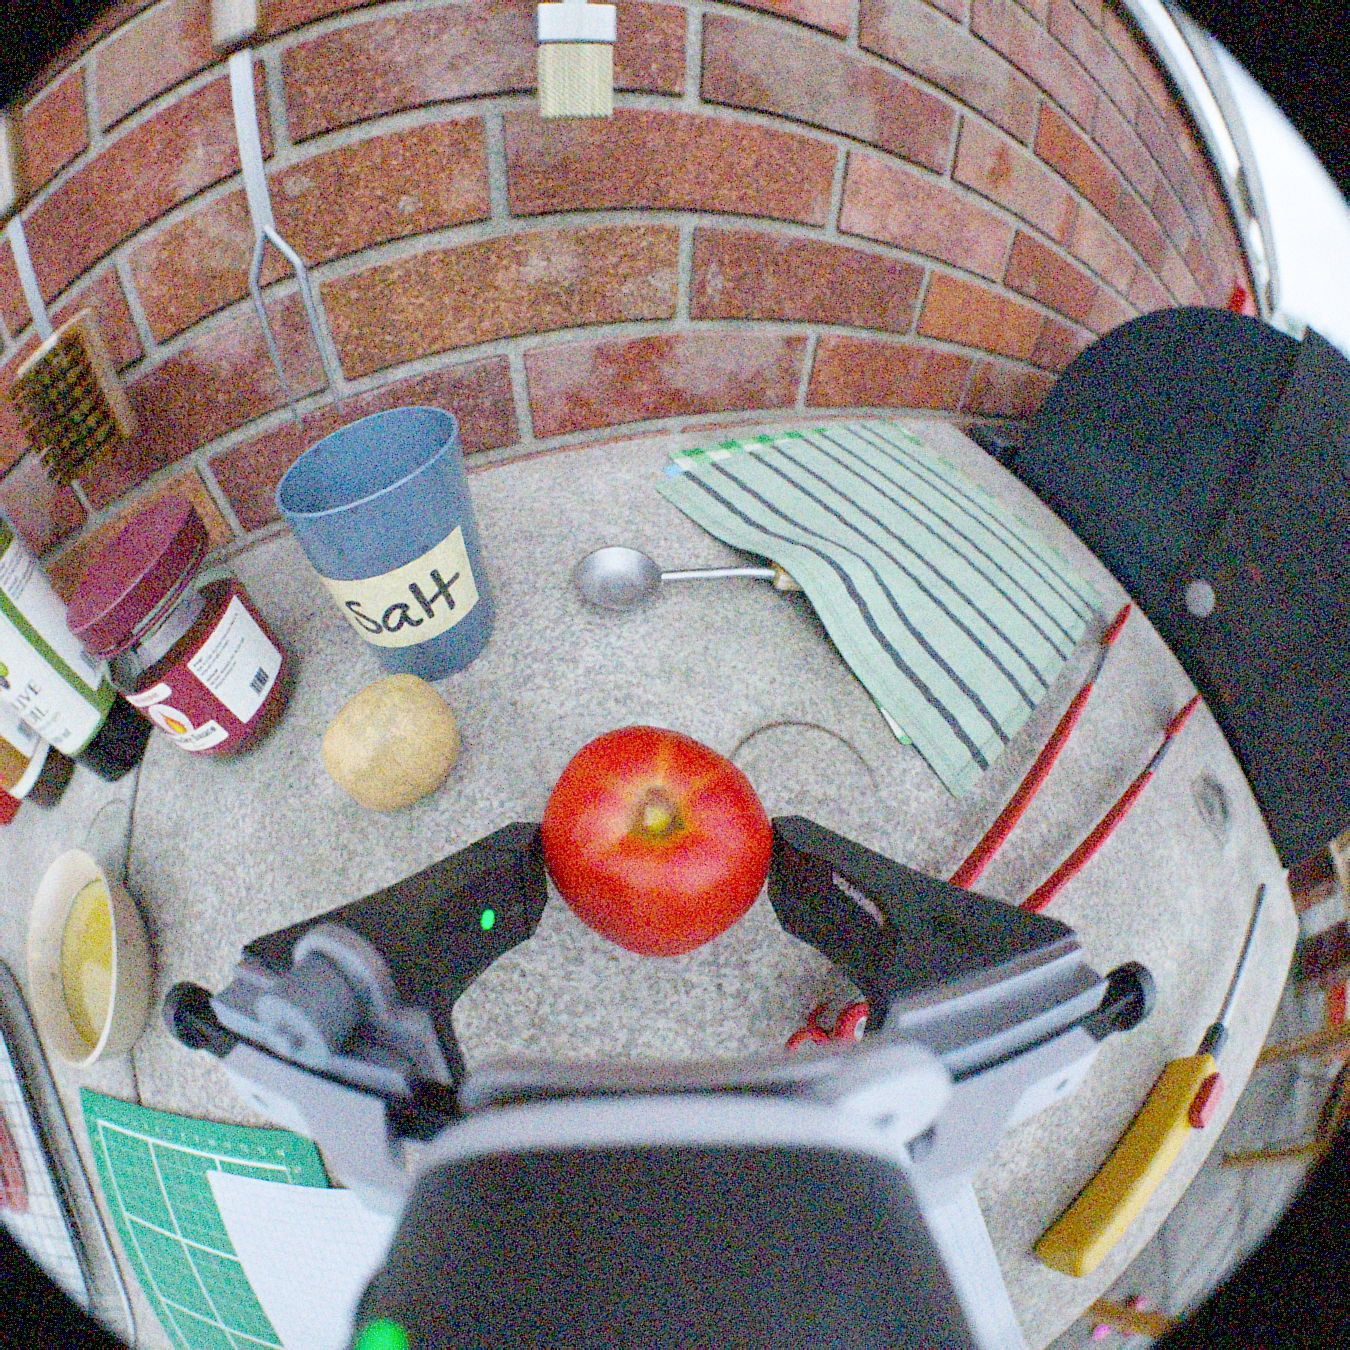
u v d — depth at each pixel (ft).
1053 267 0.827
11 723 0.330
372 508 0.404
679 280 0.797
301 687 0.640
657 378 0.962
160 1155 0.170
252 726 0.536
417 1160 0.293
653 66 0.398
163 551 0.350
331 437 0.496
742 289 0.832
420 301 0.658
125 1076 0.227
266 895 0.451
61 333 0.216
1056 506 1.043
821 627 0.718
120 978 0.256
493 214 0.585
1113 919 0.408
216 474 0.700
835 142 0.566
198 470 0.677
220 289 0.447
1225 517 0.493
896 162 0.601
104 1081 0.200
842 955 0.300
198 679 0.433
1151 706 0.623
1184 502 0.616
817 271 0.823
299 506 0.474
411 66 0.290
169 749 0.555
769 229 0.734
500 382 0.849
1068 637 0.703
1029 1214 0.182
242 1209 0.174
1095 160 0.441
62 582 0.589
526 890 0.369
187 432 0.599
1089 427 0.834
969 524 0.892
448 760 0.501
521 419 0.947
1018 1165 0.239
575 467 0.976
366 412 0.779
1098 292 0.902
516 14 0.260
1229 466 0.448
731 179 0.620
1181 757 0.548
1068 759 0.570
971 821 0.526
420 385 0.787
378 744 0.434
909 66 0.366
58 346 0.211
